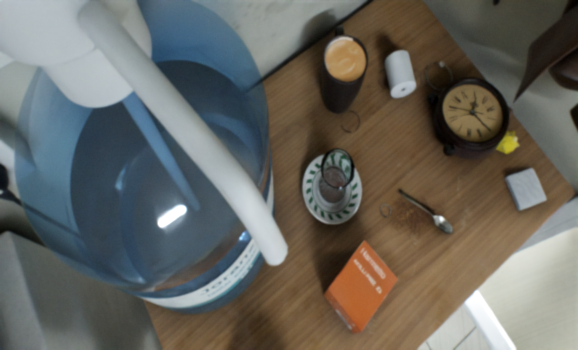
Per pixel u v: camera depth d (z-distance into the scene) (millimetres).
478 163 730
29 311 551
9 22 202
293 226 691
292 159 732
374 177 721
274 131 751
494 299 1371
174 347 630
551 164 730
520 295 1375
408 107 767
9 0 191
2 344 538
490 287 1384
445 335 1334
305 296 654
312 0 733
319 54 806
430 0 867
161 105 187
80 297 718
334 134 749
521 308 1362
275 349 629
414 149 739
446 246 681
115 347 765
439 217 691
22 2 194
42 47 219
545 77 698
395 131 751
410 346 631
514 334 1335
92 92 279
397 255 676
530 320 1350
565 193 712
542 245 1431
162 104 187
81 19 213
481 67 819
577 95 661
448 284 661
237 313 646
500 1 712
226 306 649
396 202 706
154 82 191
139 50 202
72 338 620
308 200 691
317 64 798
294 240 684
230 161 174
